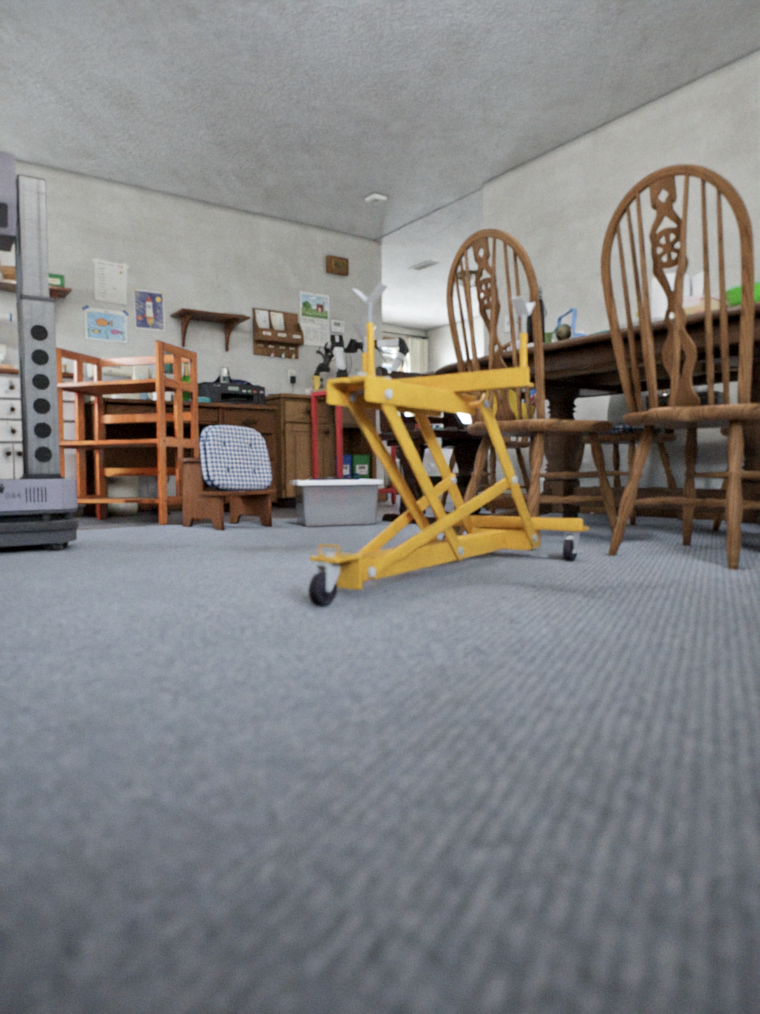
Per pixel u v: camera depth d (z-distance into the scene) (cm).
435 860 49.2
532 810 56.3
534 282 228.9
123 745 70.6
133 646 110.9
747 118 341.3
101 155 439.7
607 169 407.2
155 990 37.1
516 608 137.9
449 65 345.8
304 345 570.2
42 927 42.4
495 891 45.5
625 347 239.8
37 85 359.7
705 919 42.5
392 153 441.1
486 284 247.3
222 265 527.0
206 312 495.2
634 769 63.7
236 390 486.9
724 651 104.1
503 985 37.2
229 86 362.5
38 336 250.9
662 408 198.4
